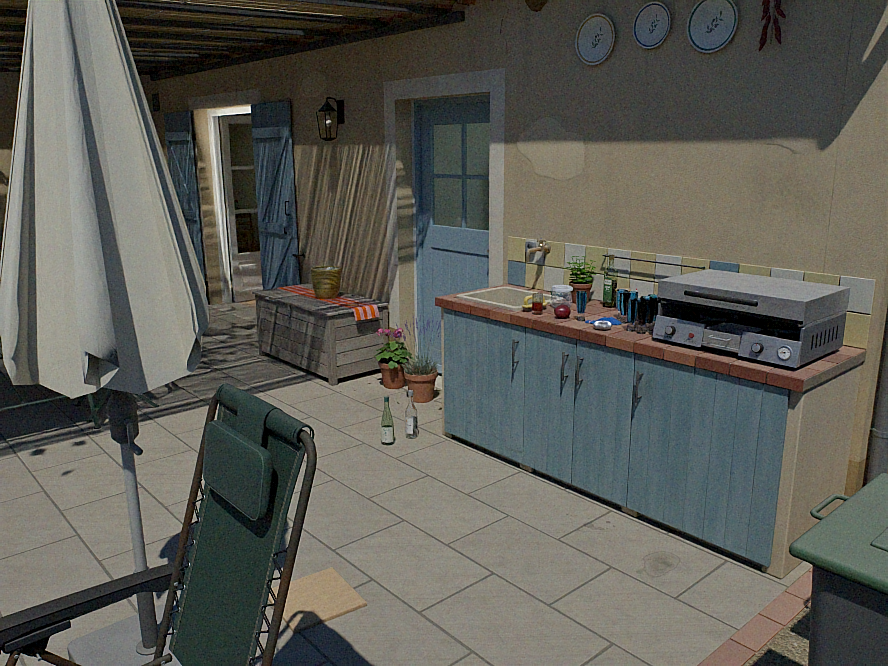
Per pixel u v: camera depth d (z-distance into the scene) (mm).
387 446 4428
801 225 3311
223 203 8270
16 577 3094
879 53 2965
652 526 3475
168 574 1979
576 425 3712
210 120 8035
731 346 3070
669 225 3815
